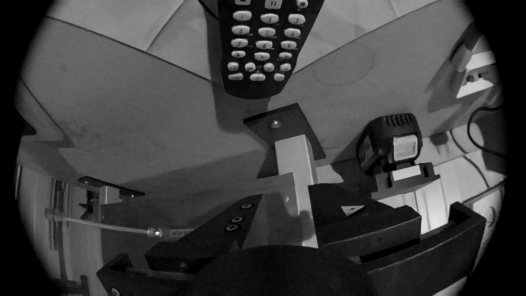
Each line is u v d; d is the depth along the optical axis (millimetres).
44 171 335
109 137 243
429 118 280
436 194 327
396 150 248
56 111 171
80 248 743
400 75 186
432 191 333
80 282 684
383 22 127
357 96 219
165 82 173
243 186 282
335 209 97
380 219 63
